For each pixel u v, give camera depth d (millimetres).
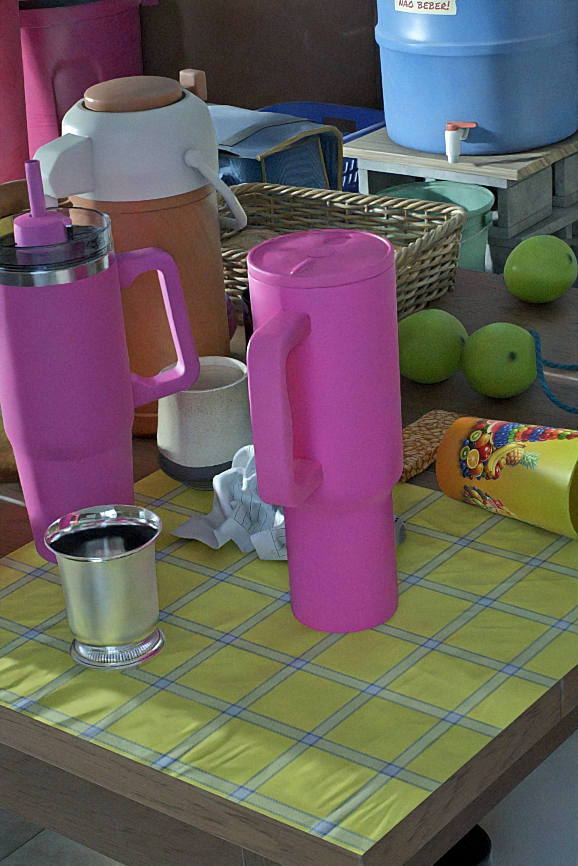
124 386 1315
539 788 1644
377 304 1142
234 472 1371
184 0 4916
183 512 1423
